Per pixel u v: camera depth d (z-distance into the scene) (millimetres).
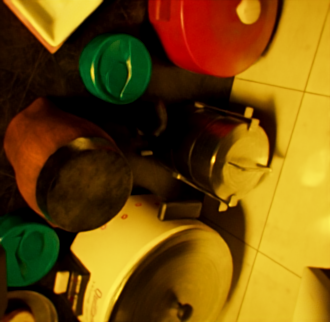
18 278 549
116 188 462
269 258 698
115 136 647
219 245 621
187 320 581
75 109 589
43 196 417
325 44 628
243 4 556
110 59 534
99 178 442
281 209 682
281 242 680
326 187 618
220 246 623
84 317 576
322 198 623
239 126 586
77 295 568
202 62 586
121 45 536
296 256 656
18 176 452
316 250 628
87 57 528
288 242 669
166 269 555
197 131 620
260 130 619
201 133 612
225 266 647
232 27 584
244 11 557
